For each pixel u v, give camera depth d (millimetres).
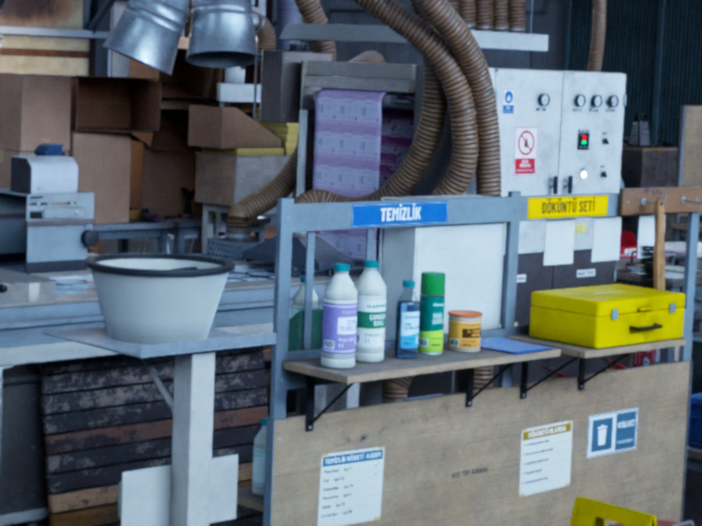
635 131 13454
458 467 4994
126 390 6237
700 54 14832
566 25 15817
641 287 5251
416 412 4852
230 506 3786
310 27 7601
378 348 4523
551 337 4999
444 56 6758
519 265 7295
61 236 6875
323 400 6827
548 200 5135
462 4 10395
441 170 7081
